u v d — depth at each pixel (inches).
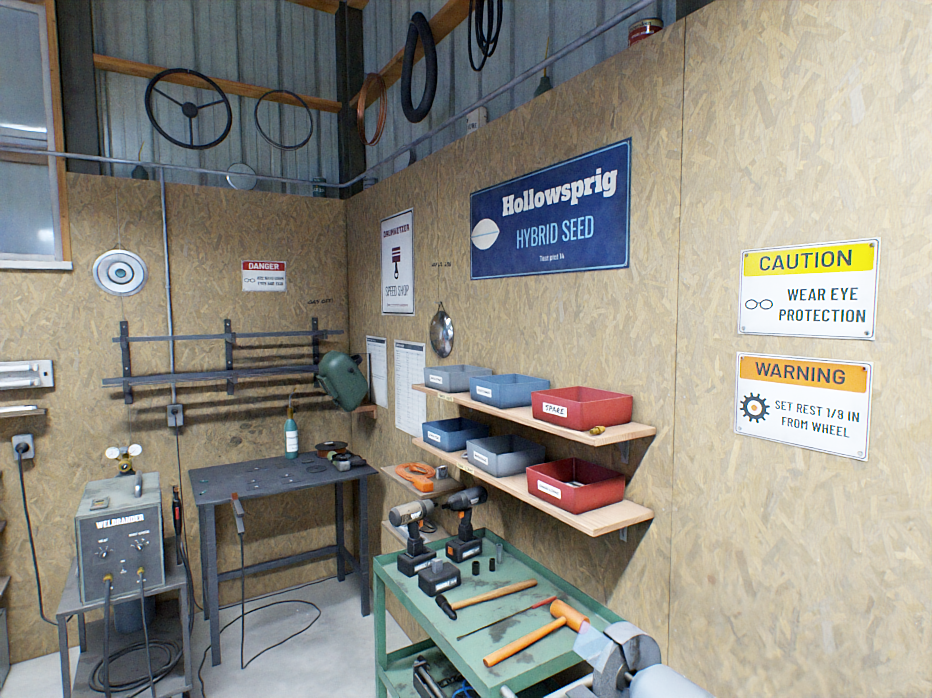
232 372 115.98
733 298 44.85
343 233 129.82
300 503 128.85
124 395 108.11
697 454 48.57
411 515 66.81
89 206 103.13
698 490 48.67
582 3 65.73
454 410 87.66
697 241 47.52
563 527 65.29
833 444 38.69
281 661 102.25
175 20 113.05
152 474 97.07
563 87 61.50
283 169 127.33
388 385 111.83
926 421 34.02
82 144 103.09
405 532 88.62
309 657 103.36
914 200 34.00
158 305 110.35
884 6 34.86
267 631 111.68
